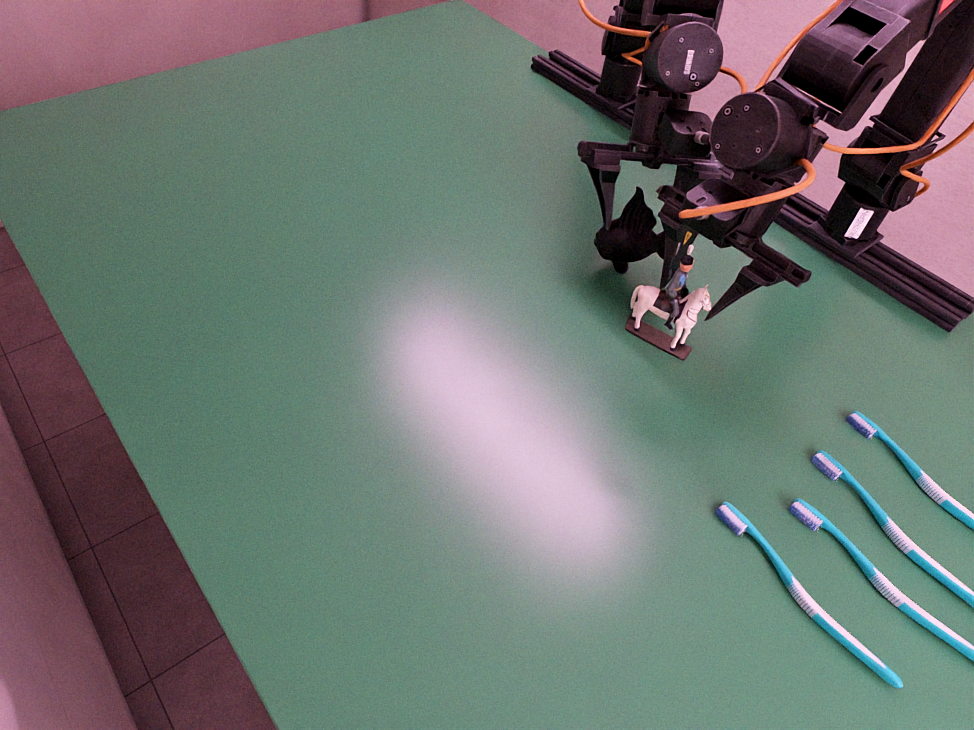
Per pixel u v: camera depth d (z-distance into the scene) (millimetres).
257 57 1121
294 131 985
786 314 804
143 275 772
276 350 713
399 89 1085
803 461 668
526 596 560
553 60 1169
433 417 671
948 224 1178
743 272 647
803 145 582
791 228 904
